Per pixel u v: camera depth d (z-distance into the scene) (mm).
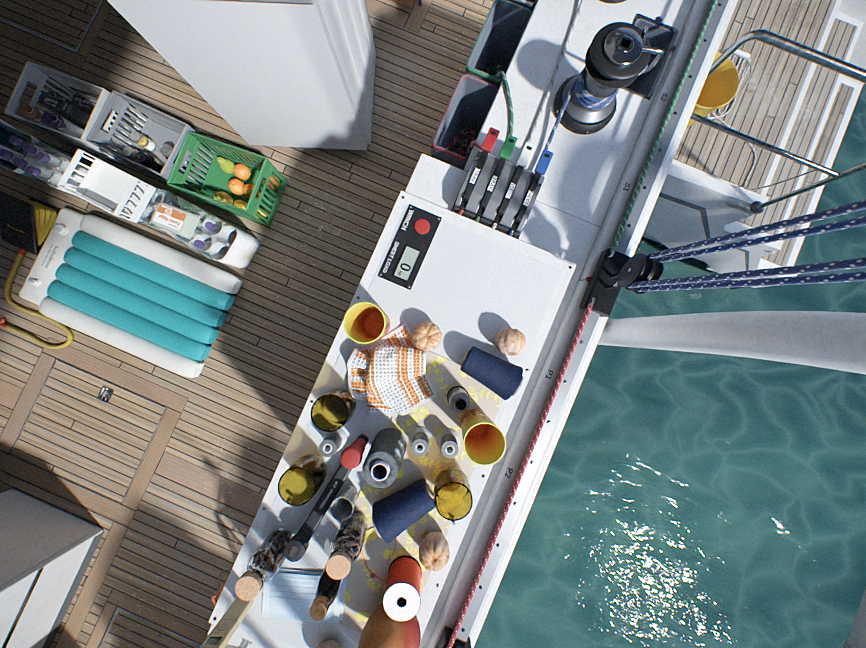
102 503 1490
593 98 676
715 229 1788
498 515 681
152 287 1450
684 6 766
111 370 1519
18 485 1494
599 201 743
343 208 1557
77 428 1506
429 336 631
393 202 1558
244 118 1309
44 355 1522
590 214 742
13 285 1538
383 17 1603
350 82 1187
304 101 1192
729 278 397
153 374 1518
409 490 622
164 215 1163
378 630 570
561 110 719
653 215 1873
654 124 721
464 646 640
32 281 1473
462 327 685
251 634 656
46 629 1396
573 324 700
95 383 1516
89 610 1467
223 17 877
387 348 654
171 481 1495
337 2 1007
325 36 921
